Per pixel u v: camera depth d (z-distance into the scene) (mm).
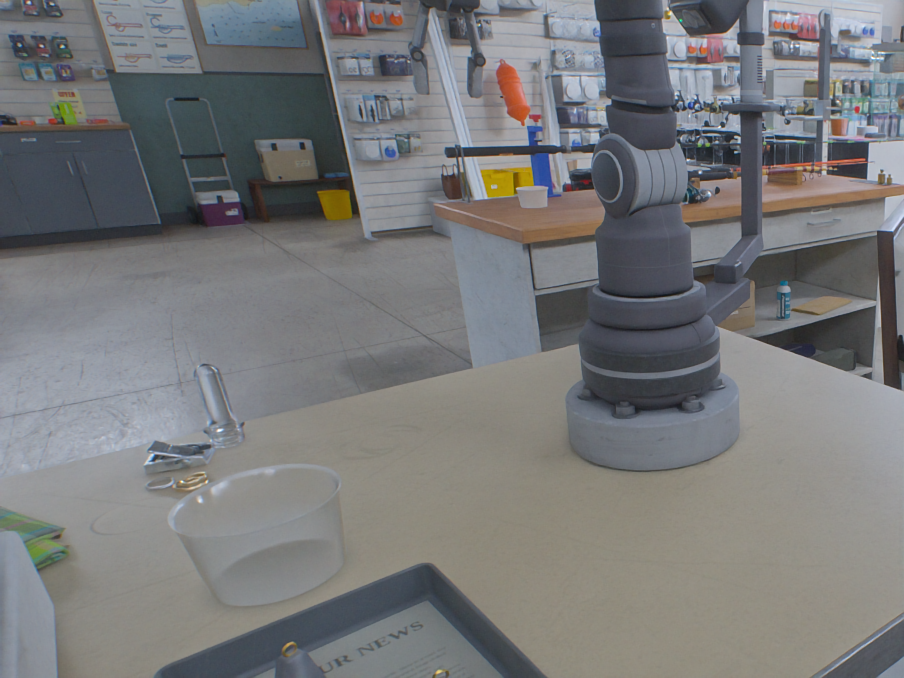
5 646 366
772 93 5894
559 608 508
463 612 477
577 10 7107
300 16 7130
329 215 7283
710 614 504
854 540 588
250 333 4006
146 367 3518
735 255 873
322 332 4036
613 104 621
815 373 930
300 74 7271
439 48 6196
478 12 6342
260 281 5039
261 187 7329
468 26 718
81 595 515
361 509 622
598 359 674
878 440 756
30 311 4334
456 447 730
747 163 961
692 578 541
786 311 2862
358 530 593
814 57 9277
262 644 445
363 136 6045
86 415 3011
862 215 2913
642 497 646
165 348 3768
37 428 2895
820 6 9117
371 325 4162
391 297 4706
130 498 634
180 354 3688
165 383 3336
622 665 459
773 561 561
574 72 7009
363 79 6093
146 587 524
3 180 5732
